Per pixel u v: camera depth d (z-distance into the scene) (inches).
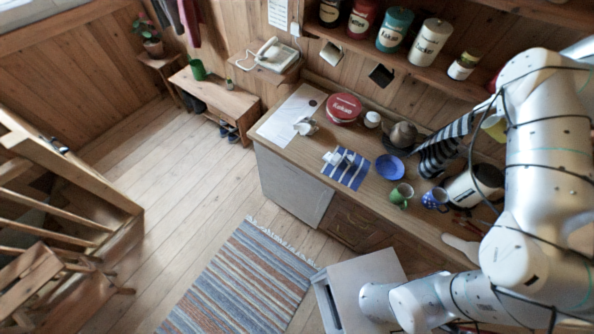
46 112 72.46
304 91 57.39
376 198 43.76
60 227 93.01
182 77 82.27
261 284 66.00
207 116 87.91
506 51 34.29
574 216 14.55
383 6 38.95
